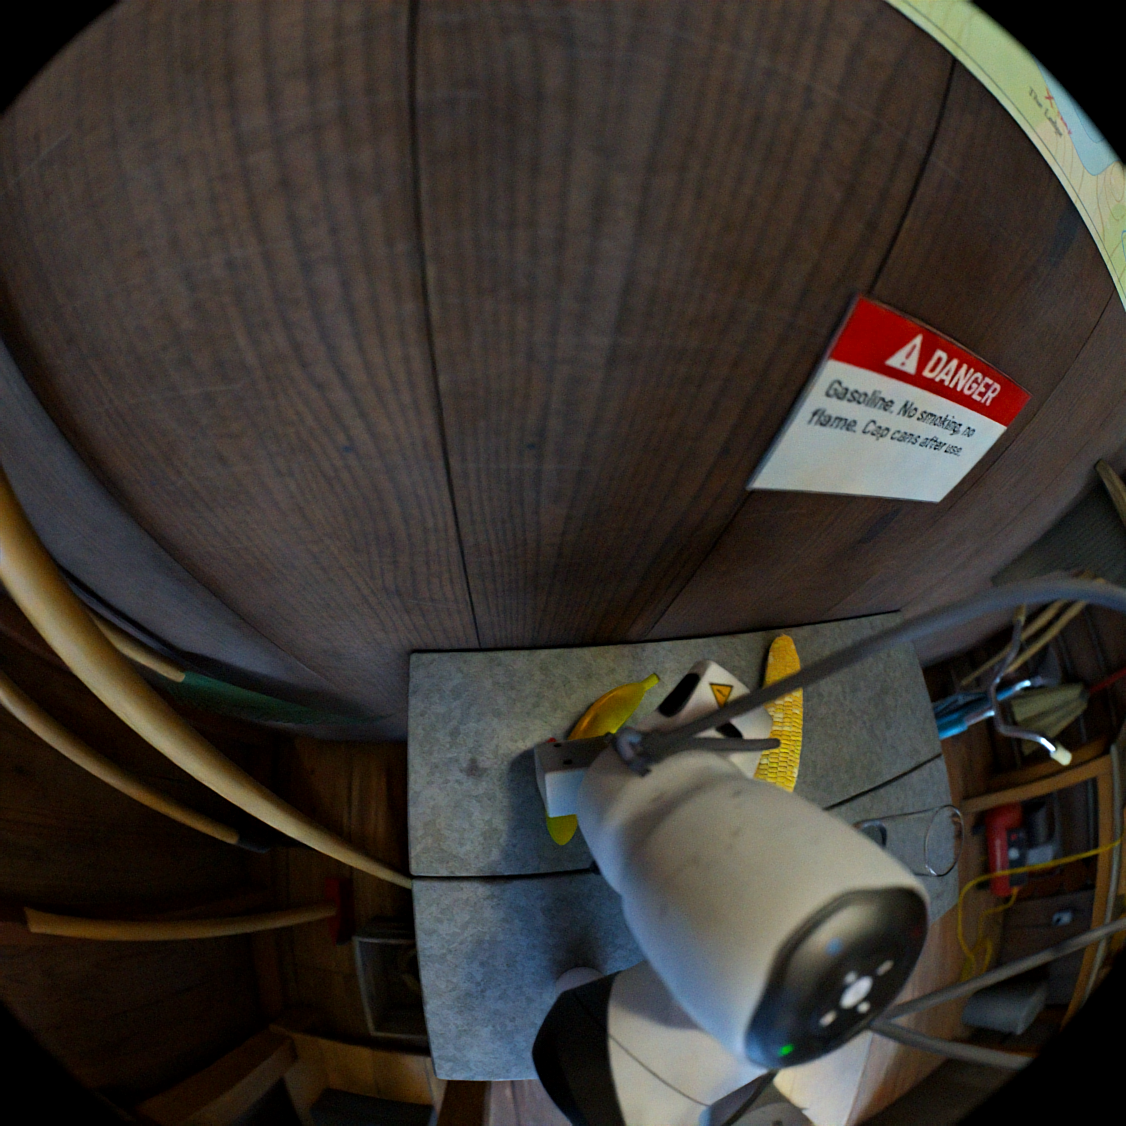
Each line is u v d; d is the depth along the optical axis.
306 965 0.695
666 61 0.053
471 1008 0.219
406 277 0.110
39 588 0.092
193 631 0.340
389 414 0.158
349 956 0.742
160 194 0.058
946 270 0.090
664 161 0.081
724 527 0.249
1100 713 0.503
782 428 0.174
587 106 0.068
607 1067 0.082
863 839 0.085
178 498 0.178
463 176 0.084
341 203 0.084
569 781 0.240
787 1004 0.051
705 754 0.177
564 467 0.195
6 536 0.072
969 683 1.269
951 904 0.230
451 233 0.099
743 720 0.209
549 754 0.274
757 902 0.077
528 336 0.134
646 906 0.107
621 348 0.140
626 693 0.359
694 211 0.095
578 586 0.302
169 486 0.169
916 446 0.179
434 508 0.213
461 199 0.090
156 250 0.074
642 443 0.184
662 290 0.120
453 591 0.295
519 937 0.262
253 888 0.738
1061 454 0.172
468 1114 0.288
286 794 0.975
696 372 0.150
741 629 0.427
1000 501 0.237
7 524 0.072
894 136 0.053
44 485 0.138
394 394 0.150
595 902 0.282
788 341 0.135
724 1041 0.053
